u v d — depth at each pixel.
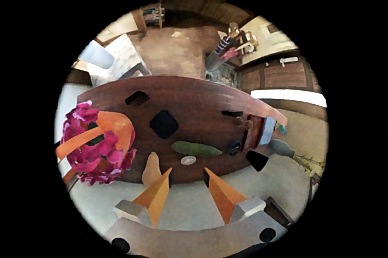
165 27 0.450
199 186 0.278
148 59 0.657
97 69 0.131
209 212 0.169
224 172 0.329
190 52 0.743
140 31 0.364
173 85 0.165
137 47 0.517
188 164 0.238
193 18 0.406
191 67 0.839
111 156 0.067
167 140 0.209
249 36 0.347
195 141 0.231
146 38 0.482
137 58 0.200
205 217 0.153
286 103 0.456
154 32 0.459
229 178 0.315
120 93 0.134
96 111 0.051
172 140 0.213
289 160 0.355
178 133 0.210
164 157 0.225
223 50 0.637
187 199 0.218
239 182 0.283
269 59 0.428
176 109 0.188
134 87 0.141
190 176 0.280
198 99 0.191
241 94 0.214
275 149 0.330
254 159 0.274
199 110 0.202
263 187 0.222
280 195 0.142
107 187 0.161
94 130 0.052
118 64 0.178
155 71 0.755
